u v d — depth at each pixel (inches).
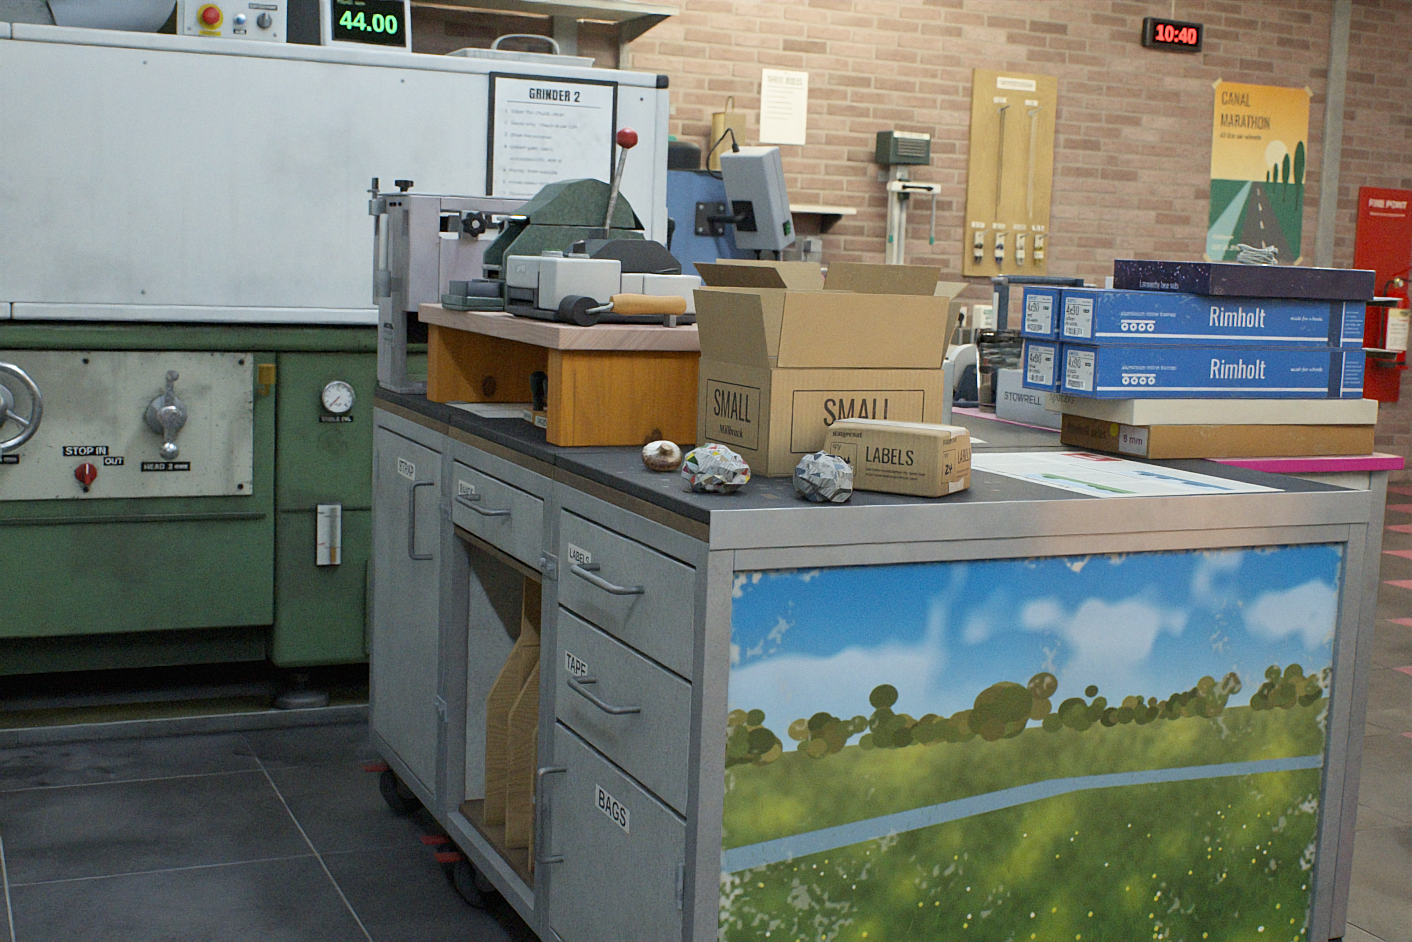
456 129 145.91
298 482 145.91
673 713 73.51
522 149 148.21
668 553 73.77
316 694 149.76
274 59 138.92
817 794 74.03
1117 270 101.44
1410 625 204.65
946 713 76.30
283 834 118.40
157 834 117.22
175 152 136.62
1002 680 77.35
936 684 75.88
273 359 143.91
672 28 270.80
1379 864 120.60
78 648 143.81
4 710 144.60
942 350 85.30
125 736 138.64
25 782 126.82
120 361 138.39
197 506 142.79
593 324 89.68
